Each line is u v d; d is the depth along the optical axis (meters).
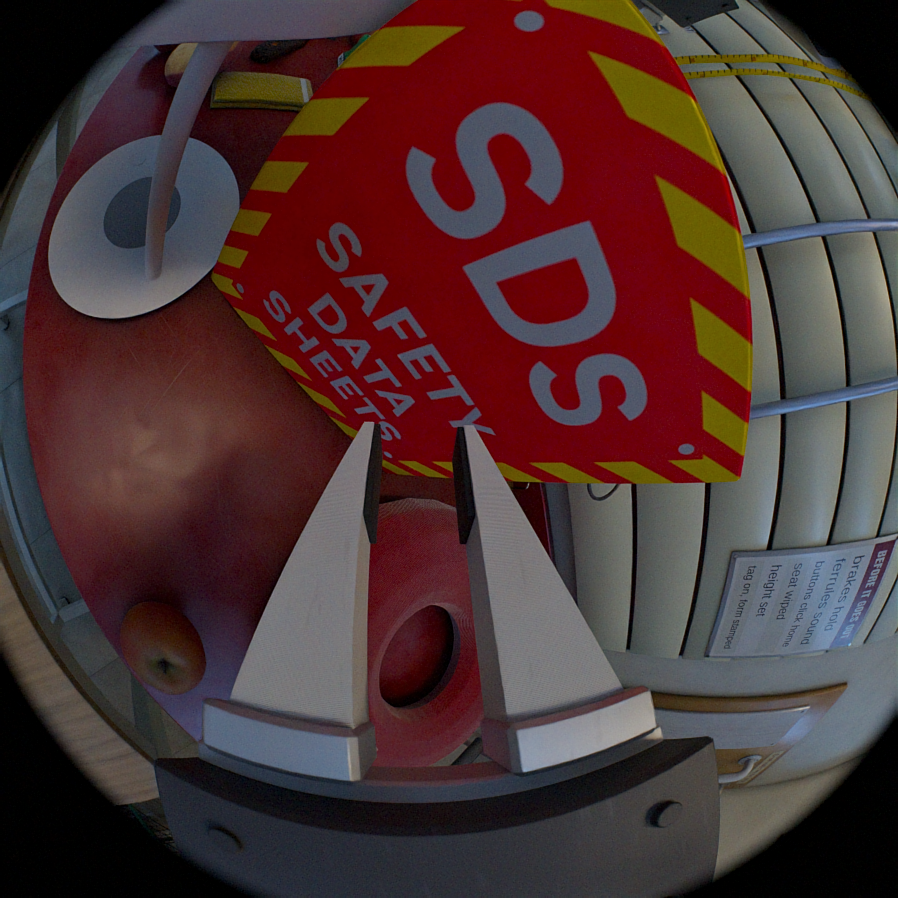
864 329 0.146
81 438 0.111
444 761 0.815
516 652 0.053
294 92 0.203
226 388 0.213
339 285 0.155
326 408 0.275
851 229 0.104
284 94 0.194
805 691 0.204
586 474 0.195
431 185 0.098
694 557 0.345
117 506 0.132
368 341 0.182
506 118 0.070
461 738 0.286
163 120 0.106
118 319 0.134
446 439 0.230
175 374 0.178
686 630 0.372
